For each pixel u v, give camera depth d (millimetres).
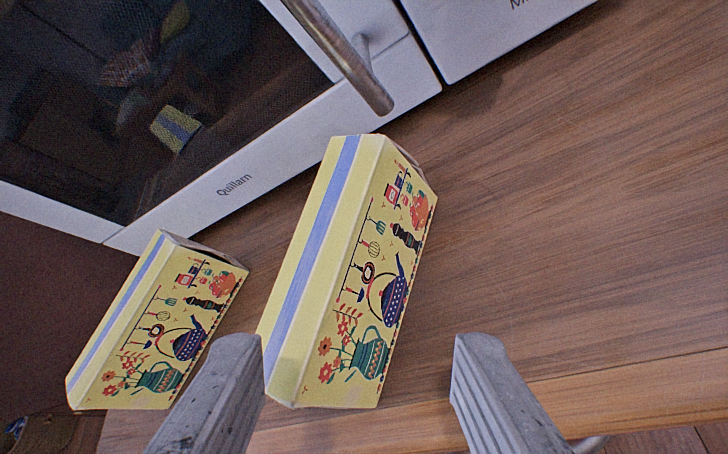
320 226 165
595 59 198
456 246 199
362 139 173
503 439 73
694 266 138
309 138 257
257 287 282
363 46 189
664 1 189
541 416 76
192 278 262
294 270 163
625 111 177
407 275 198
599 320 148
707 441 721
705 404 122
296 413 213
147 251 261
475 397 91
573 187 176
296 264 164
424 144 244
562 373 148
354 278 160
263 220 316
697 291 134
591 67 197
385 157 171
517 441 70
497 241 187
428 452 169
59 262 523
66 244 502
